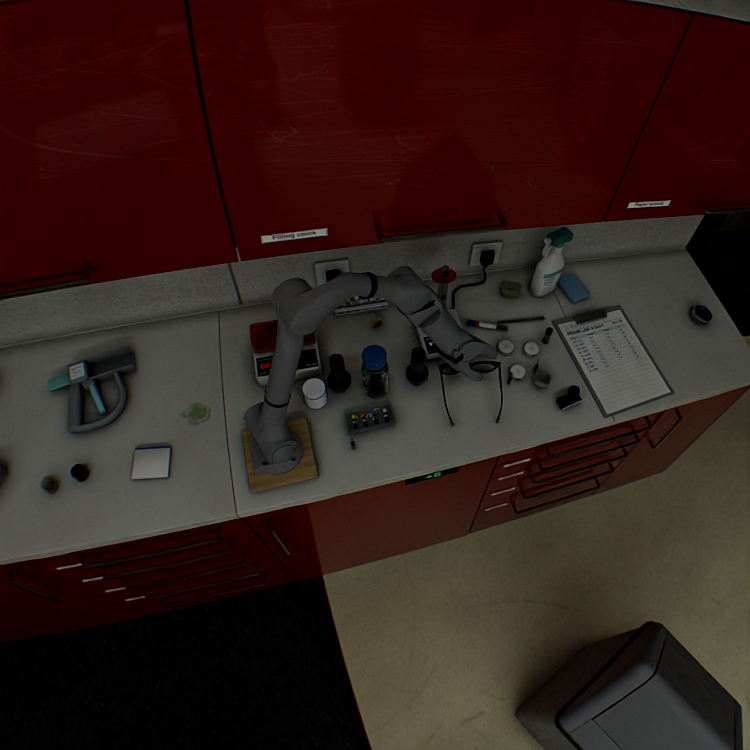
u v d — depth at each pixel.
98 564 0.890
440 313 1.085
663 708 1.068
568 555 2.040
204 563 1.181
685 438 1.932
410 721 1.537
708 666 1.914
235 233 0.724
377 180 0.764
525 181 0.890
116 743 1.184
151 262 0.689
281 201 0.718
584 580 1.998
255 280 1.227
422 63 0.643
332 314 1.341
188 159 0.599
